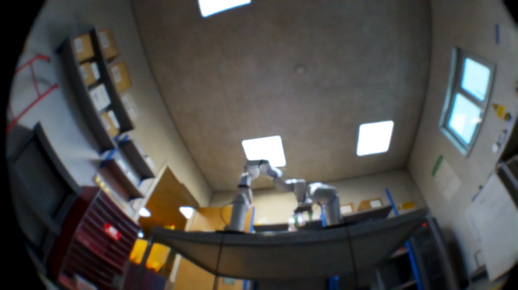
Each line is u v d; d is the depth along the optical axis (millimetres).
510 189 373
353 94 2131
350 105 2229
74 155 832
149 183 1809
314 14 1576
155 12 1471
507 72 425
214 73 2032
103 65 993
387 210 2032
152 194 3780
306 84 2096
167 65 1934
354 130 2463
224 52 1874
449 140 1591
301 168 2951
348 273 1381
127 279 1013
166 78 2044
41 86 414
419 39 1532
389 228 727
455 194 1446
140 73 1747
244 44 1819
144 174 1680
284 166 2933
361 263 1230
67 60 615
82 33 740
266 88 2149
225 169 3033
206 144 2709
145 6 1389
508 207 343
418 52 1644
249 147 2719
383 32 1591
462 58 1119
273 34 1744
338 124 2416
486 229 538
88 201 729
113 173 1266
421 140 2295
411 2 1251
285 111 2333
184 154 2679
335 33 1688
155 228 902
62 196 630
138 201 1566
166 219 4604
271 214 2819
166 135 2276
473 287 474
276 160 2860
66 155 741
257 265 1166
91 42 826
